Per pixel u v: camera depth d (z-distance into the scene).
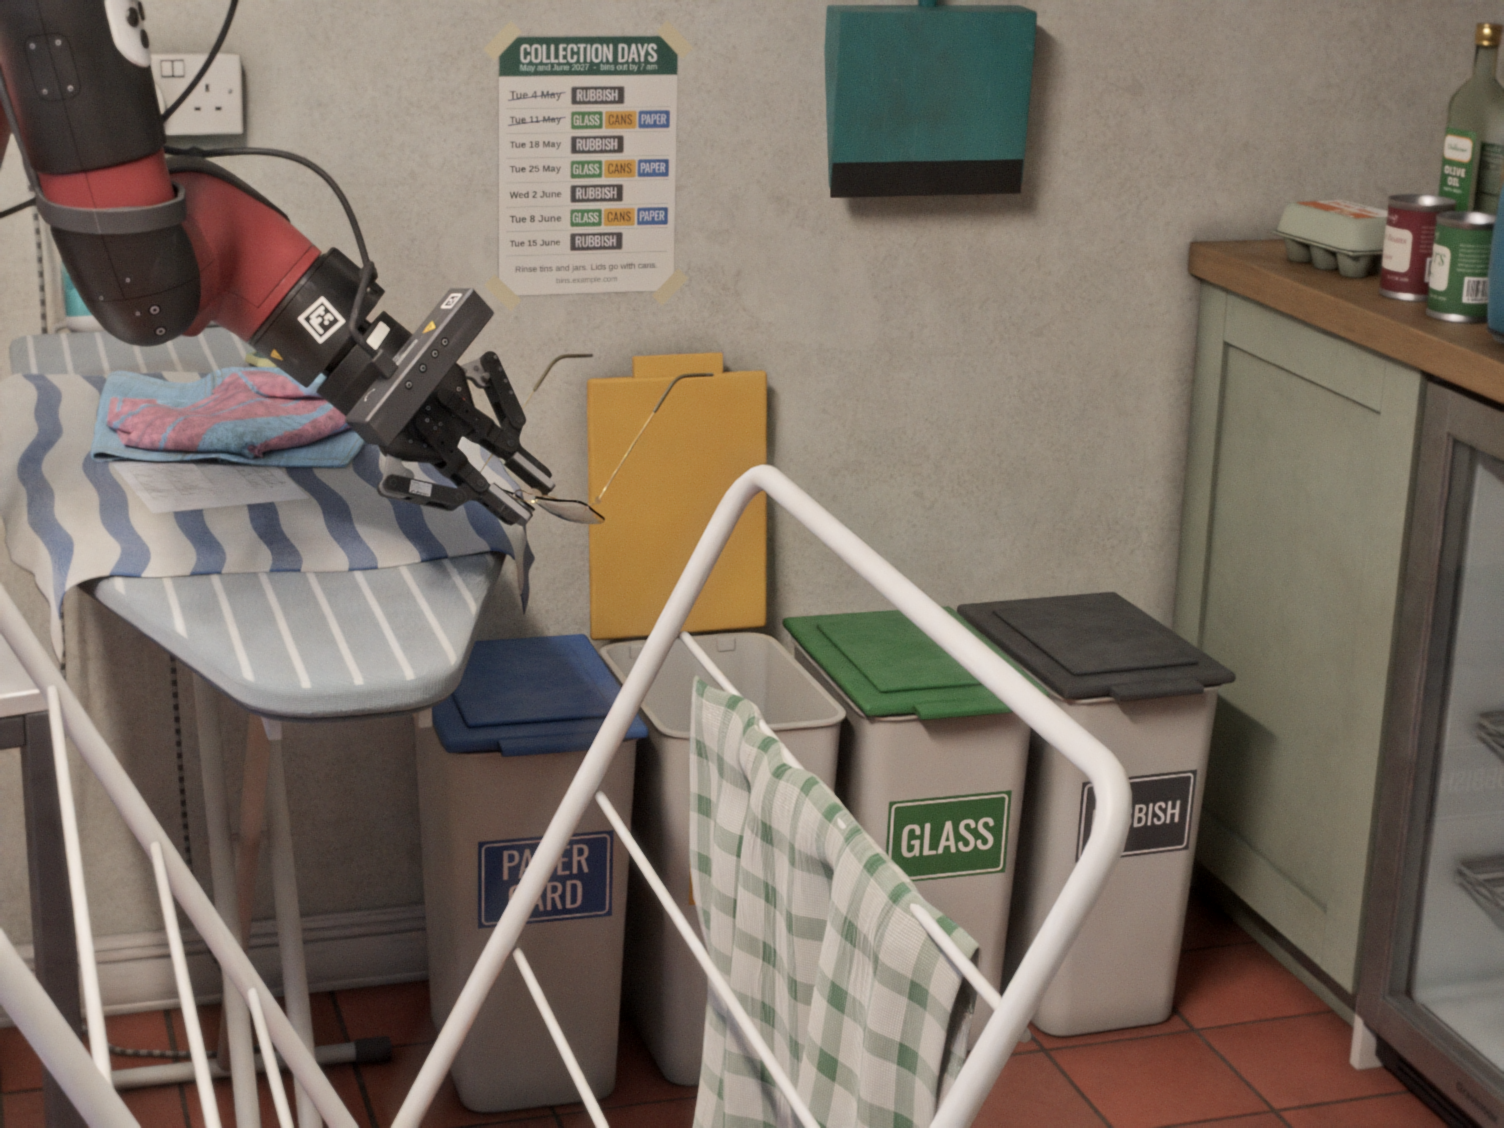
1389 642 2.784
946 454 3.124
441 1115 2.795
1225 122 3.103
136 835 1.520
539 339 2.922
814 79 2.928
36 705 1.668
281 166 2.774
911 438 3.103
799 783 1.381
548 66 2.828
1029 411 3.141
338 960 3.066
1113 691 2.837
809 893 1.375
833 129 2.883
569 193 2.879
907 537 3.143
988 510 3.166
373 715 1.628
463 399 1.758
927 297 3.053
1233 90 3.093
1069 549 3.217
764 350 3.010
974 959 1.204
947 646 1.272
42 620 2.846
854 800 2.850
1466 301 2.689
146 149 1.541
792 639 3.015
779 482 1.532
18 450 2.115
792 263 2.988
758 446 2.992
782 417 3.043
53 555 1.854
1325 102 3.136
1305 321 2.914
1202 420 3.175
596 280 2.920
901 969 1.235
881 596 3.157
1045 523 3.196
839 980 1.301
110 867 2.958
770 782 1.406
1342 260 2.925
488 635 3.014
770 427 3.043
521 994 2.757
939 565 3.168
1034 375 3.128
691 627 3.015
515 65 2.817
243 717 2.952
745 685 3.045
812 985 1.391
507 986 2.749
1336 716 2.920
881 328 3.047
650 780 2.800
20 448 2.118
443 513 1.973
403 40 2.773
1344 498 2.871
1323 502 2.917
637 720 2.700
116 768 1.502
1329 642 2.924
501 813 2.676
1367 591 2.821
